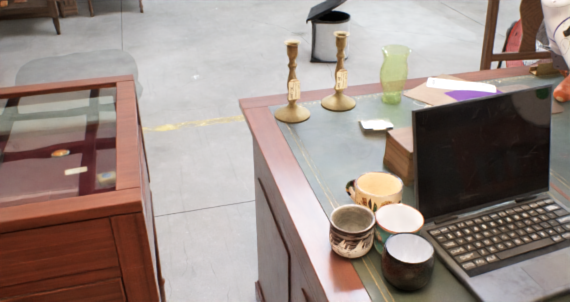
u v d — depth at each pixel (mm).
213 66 3758
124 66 3761
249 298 1913
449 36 4277
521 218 1029
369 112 1450
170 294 1930
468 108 981
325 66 3752
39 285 935
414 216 969
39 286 936
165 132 2950
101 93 1339
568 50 1234
